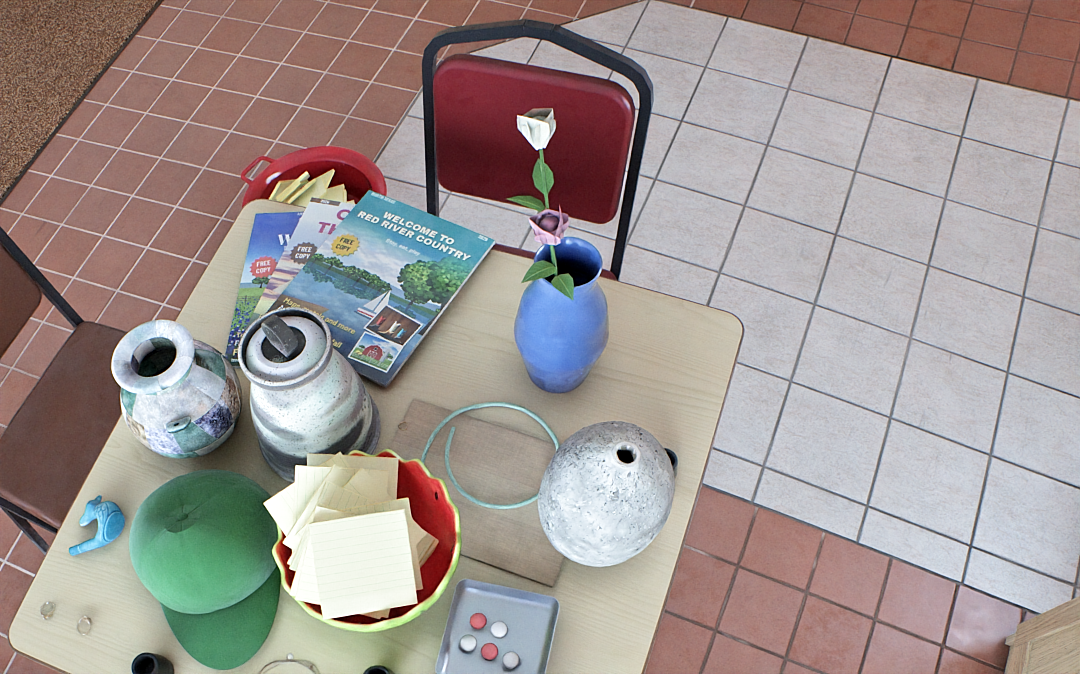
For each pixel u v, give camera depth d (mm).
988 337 1803
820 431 1760
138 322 2008
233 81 2270
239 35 2338
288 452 922
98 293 2052
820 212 1950
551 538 857
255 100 2234
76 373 1412
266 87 2248
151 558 864
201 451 954
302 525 853
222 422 936
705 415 975
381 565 834
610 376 1001
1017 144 1977
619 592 915
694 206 1982
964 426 1737
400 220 1084
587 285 810
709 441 963
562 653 899
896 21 2148
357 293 1050
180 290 2028
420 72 2214
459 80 1147
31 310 1337
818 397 1787
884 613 1622
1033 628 1453
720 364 995
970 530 1661
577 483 765
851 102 2062
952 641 1591
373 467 881
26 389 1976
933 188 1951
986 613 1603
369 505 841
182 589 876
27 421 1390
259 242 1109
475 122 1204
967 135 1998
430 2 2313
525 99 1139
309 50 2286
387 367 1010
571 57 2188
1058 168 1942
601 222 1295
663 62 2157
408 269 1056
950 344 1805
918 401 1765
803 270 1898
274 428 892
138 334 879
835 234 1928
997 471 1697
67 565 983
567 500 778
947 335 1813
